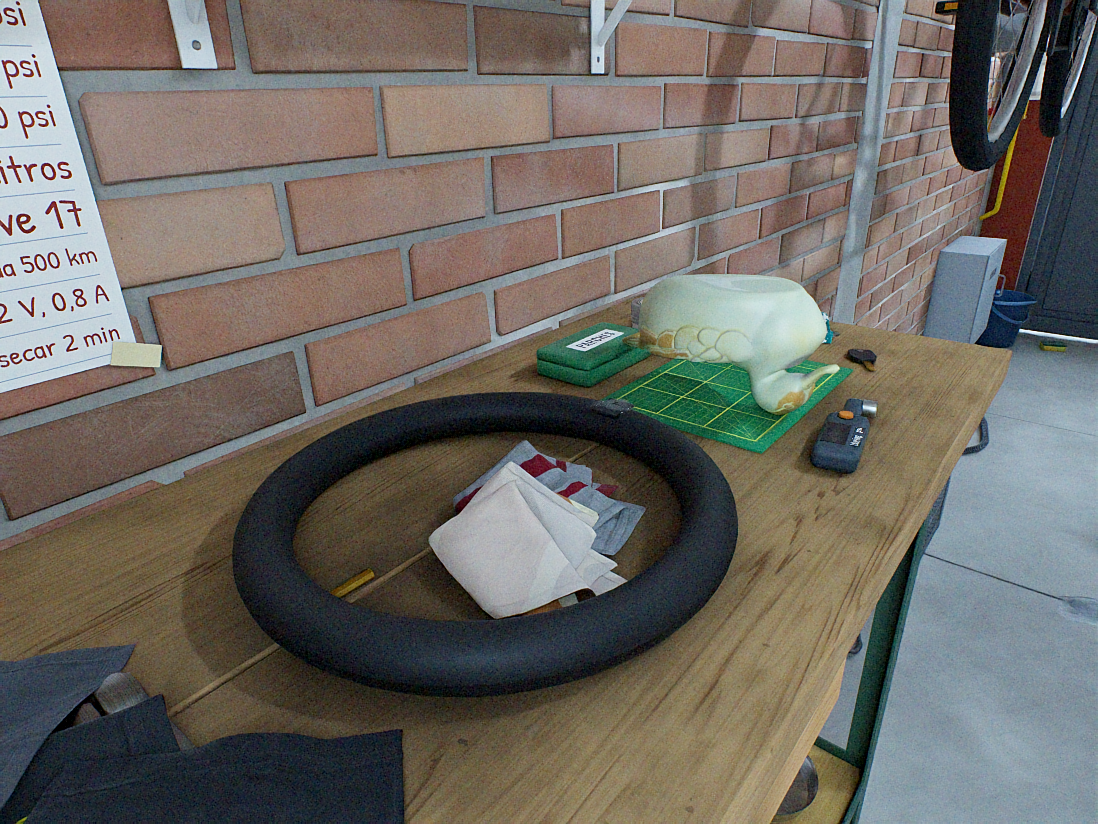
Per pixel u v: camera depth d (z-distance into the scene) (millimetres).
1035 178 3221
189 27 503
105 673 377
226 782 302
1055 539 1923
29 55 439
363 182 652
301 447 627
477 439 631
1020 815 1198
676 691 356
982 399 679
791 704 346
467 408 619
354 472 581
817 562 450
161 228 525
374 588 445
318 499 543
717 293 617
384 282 698
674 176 1079
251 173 573
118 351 520
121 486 553
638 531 488
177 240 536
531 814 297
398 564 463
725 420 645
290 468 513
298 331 637
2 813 291
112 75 482
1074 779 1257
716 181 1189
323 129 608
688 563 395
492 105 754
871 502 514
